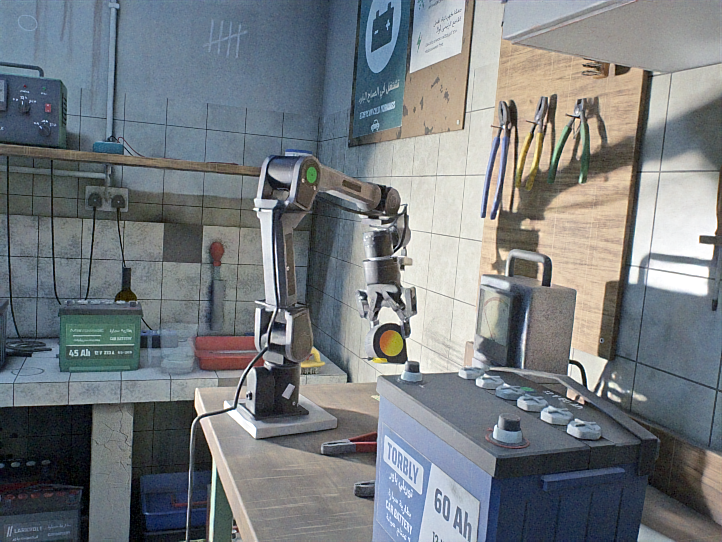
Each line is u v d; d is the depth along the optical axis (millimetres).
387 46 2008
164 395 2003
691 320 931
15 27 2234
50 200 2343
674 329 959
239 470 913
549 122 1231
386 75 2008
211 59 2477
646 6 689
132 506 2481
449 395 662
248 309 2641
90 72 2335
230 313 2617
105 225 2408
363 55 2204
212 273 2571
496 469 510
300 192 1041
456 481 567
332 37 2558
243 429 1073
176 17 2414
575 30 799
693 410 922
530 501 529
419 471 628
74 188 2366
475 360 1091
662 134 991
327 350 2489
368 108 2144
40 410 2421
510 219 1343
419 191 1781
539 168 1256
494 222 1399
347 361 2276
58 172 2319
